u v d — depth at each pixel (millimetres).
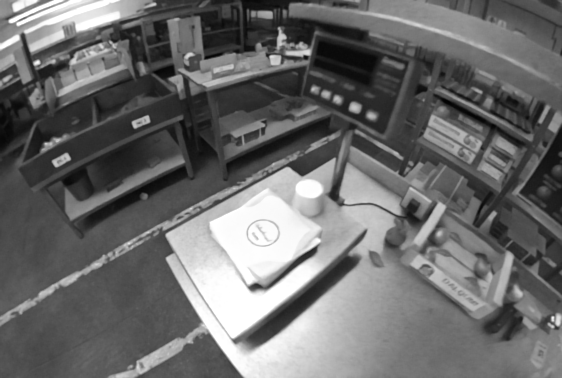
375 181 869
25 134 2760
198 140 2176
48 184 1110
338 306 533
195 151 2308
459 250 629
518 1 266
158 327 1095
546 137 914
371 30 342
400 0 475
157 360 953
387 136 443
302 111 2348
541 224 973
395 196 813
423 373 388
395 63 382
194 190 1912
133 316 1116
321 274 521
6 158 2235
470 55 244
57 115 1425
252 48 5668
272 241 526
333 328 492
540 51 281
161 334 1068
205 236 563
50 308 1002
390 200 799
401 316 503
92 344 925
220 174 2065
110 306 1130
